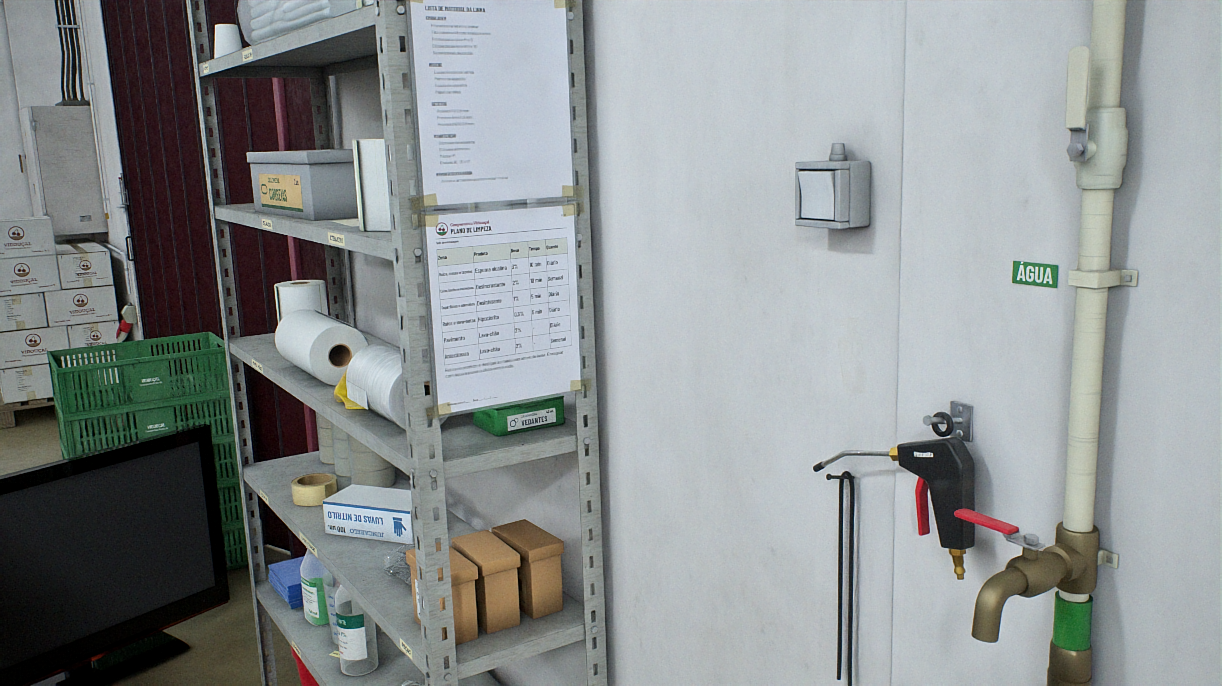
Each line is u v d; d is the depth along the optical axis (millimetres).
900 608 1225
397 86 1477
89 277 6497
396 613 1862
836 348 1268
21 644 3170
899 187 1150
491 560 1754
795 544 1384
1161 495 932
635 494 1714
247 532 2764
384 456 1727
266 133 3603
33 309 6360
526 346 1647
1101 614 999
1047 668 1023
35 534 3170
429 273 1541
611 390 1735
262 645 2860
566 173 1638
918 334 1145
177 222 5167
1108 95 891
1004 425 1064
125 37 5708
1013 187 1018
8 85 7508
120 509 3374
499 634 1771
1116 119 890
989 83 1025
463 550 1810
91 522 3303
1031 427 1037
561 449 1722
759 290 1376
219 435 4024
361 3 1594
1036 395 1027
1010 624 1092
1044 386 1018
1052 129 974
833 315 1265
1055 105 968
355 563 2088
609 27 1593
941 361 1122
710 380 1496
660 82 1501
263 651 2864
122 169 6262
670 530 1639
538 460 2003
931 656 1193
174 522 3528
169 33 4645
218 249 2640
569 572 1955
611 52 1598
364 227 1732
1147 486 942
